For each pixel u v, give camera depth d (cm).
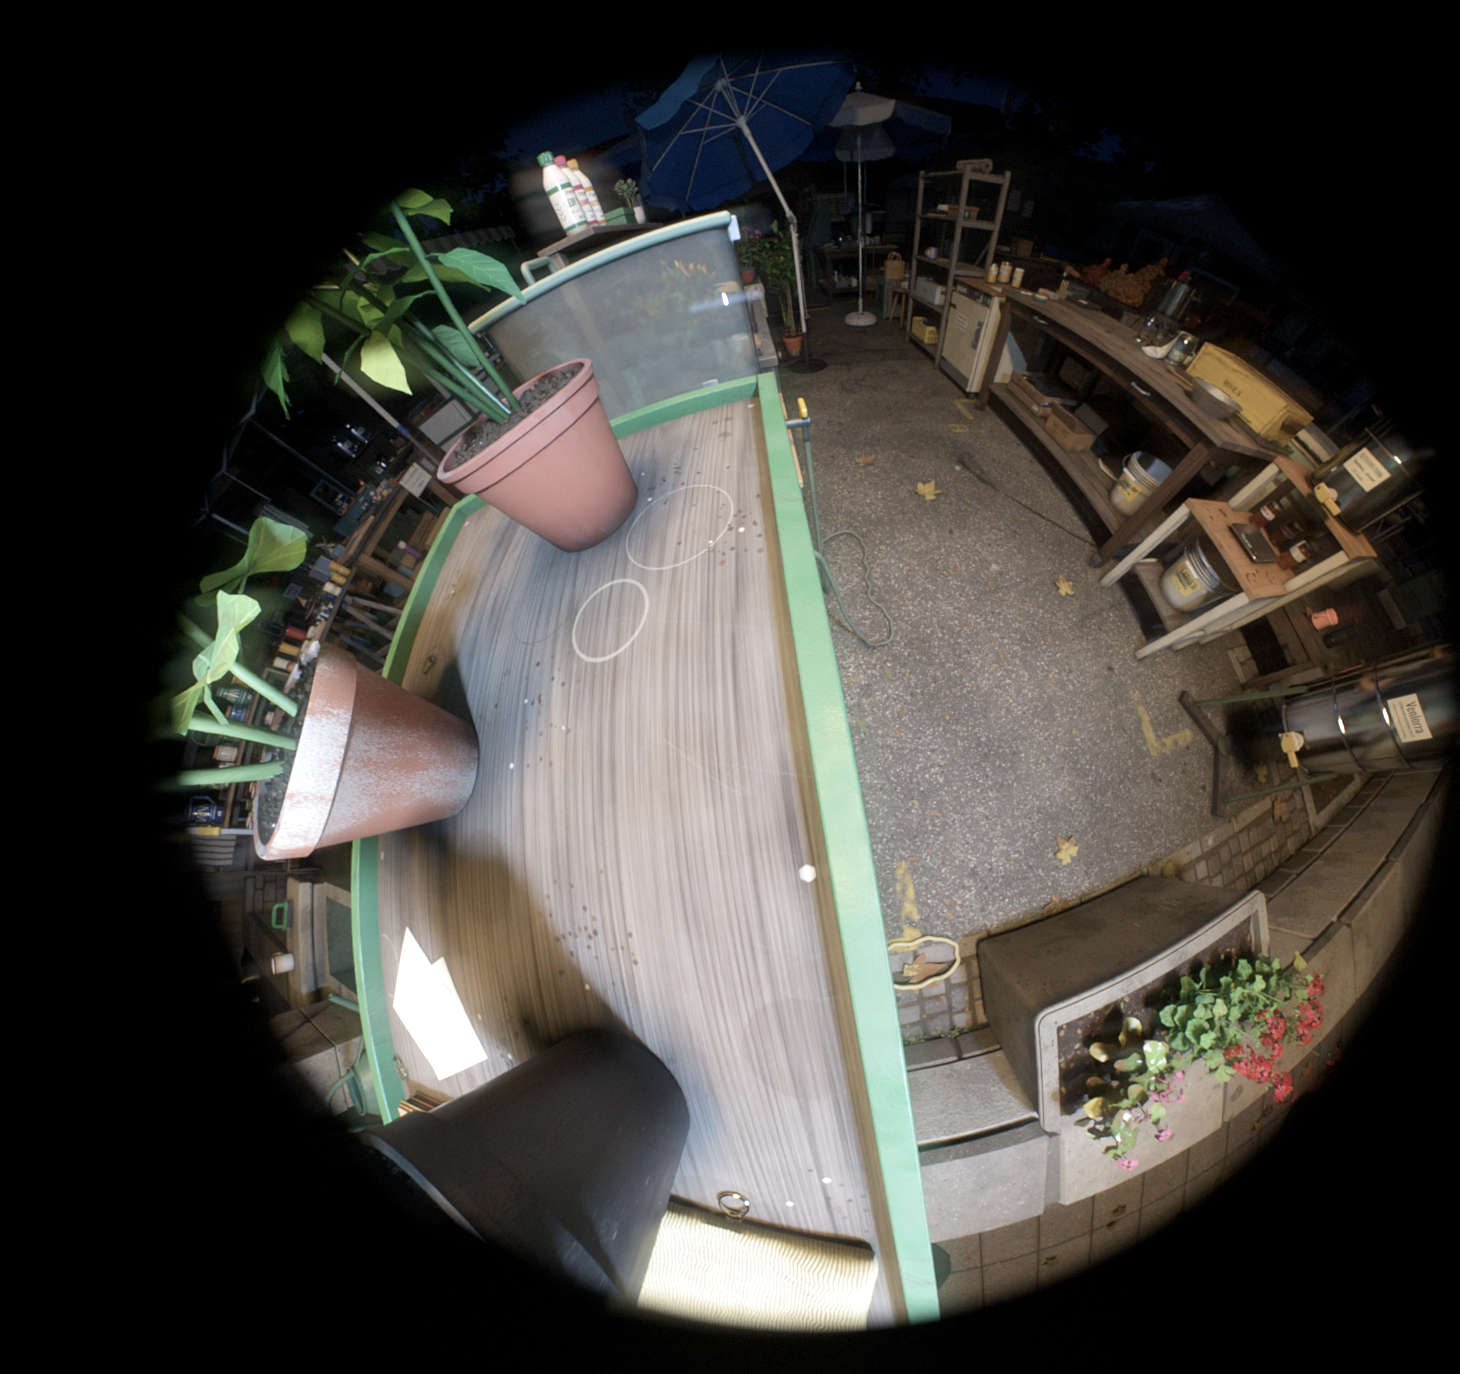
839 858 12.2
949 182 99.5
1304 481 42.2
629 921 13.4
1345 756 38.9
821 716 14.1
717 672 17.3
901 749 117.4
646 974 12.4
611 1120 6.3
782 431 21.5
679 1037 11.2
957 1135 42.2
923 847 105.4
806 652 15.1
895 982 90.9
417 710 12.8
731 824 14.7
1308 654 68.0
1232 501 69.4
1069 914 84.7
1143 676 114.8
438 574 25.5
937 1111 51.0
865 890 11.7
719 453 24.2
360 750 8.5
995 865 100.2
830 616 137.5
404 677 21.2
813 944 12.6
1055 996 50.4
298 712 6.8
